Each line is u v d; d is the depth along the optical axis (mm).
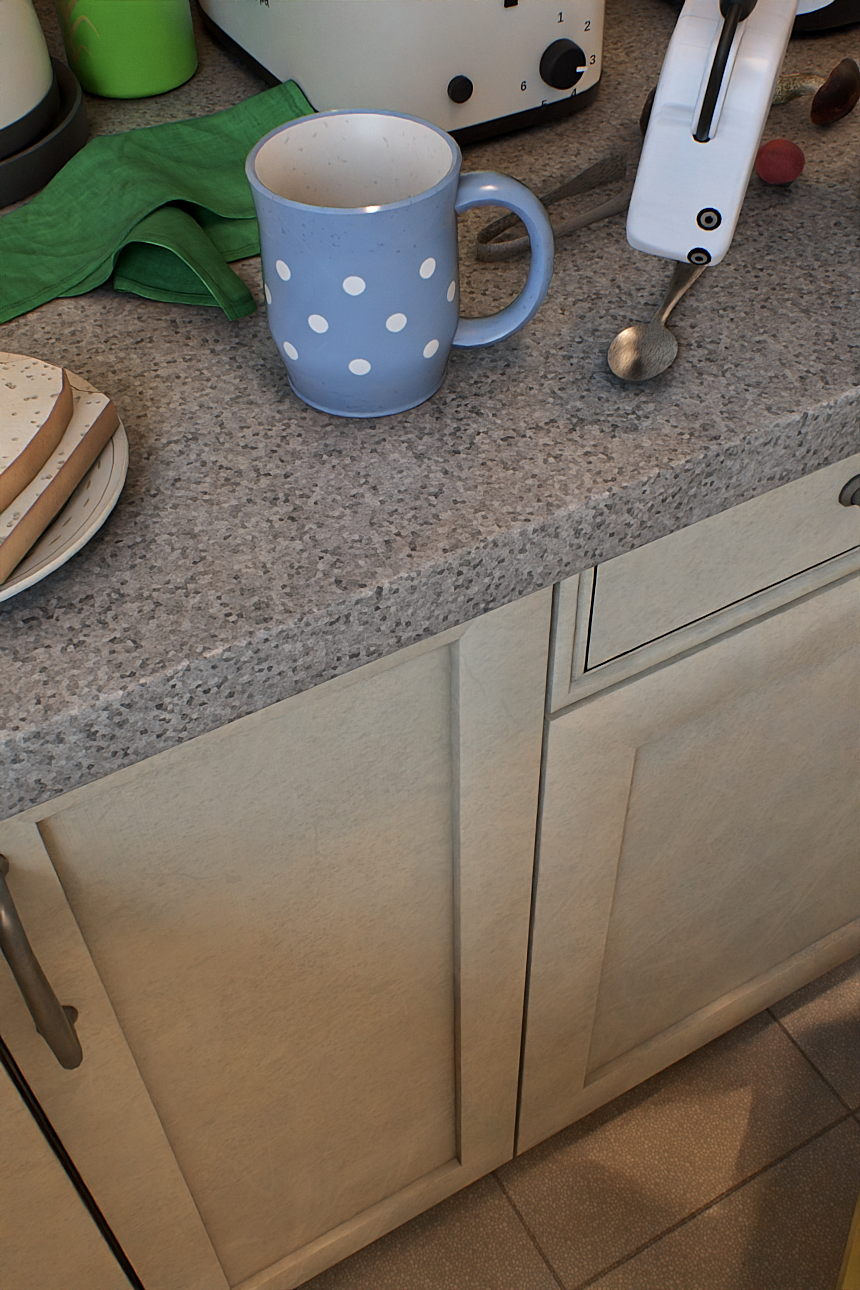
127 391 555
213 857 609
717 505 548
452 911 765
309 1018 760
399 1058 860
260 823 611
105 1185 748
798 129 706
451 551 484
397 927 743
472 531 491
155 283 606
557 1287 1158
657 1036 1091
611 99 735
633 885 872
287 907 670
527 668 626
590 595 616
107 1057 660
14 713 434
